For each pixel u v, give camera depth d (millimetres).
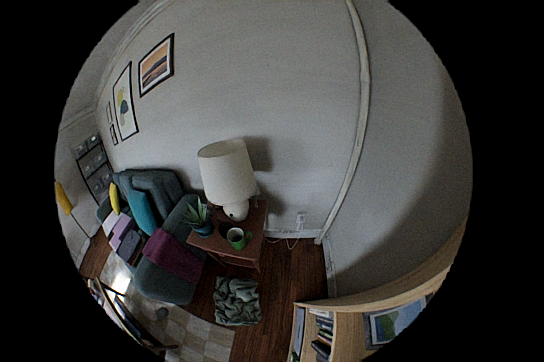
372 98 353
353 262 449
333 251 742
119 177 709
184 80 457
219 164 396
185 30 255
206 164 399
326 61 351
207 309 469
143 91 457
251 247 511
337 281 528
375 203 397
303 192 772
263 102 513
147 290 194
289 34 300
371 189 440
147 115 575
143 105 528
